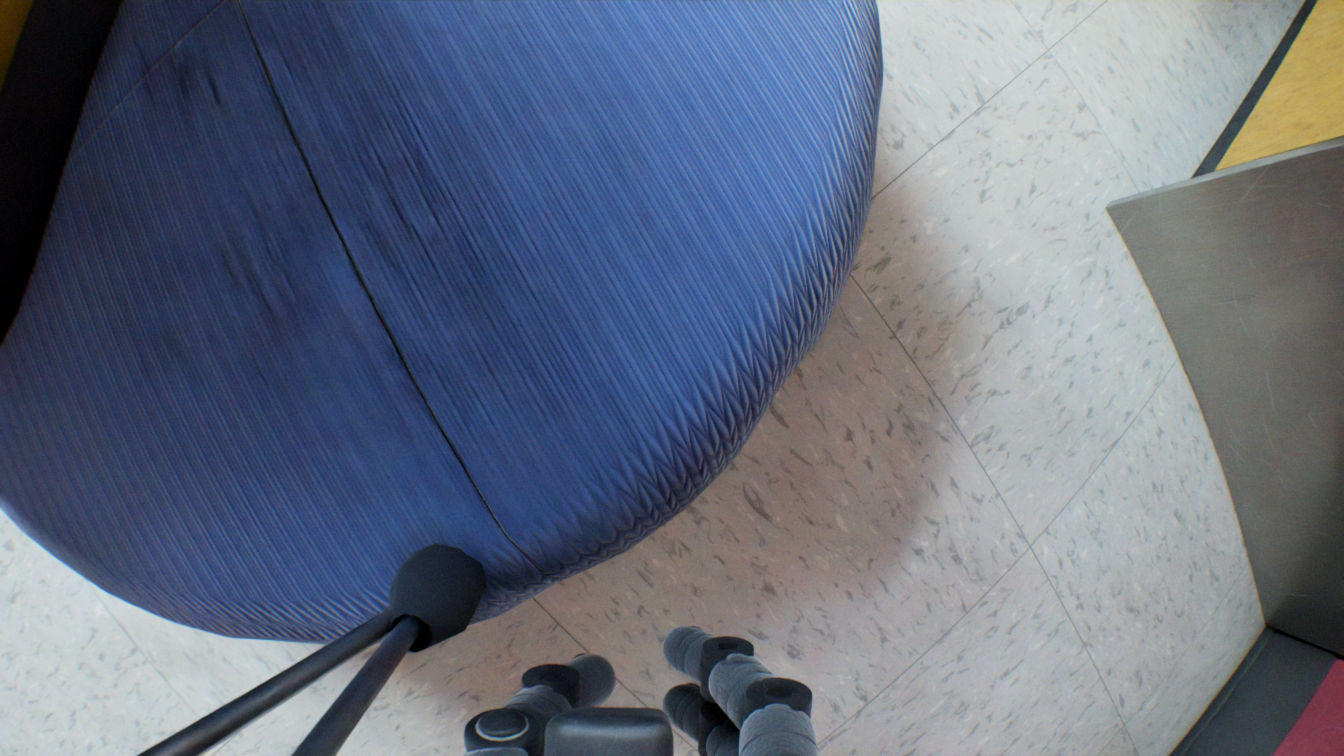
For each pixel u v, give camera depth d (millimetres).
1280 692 381
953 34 367
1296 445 319
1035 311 384
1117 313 394
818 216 182
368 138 163
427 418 169
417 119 164
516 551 179
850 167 187
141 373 158
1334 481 293
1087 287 389
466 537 172
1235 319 325
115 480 158
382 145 163
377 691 104
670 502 199
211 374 161
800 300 188
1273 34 413
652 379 176
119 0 145
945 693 395
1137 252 384
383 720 352
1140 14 387
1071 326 389
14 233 135
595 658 231
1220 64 402
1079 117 382
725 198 175
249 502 164
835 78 176
